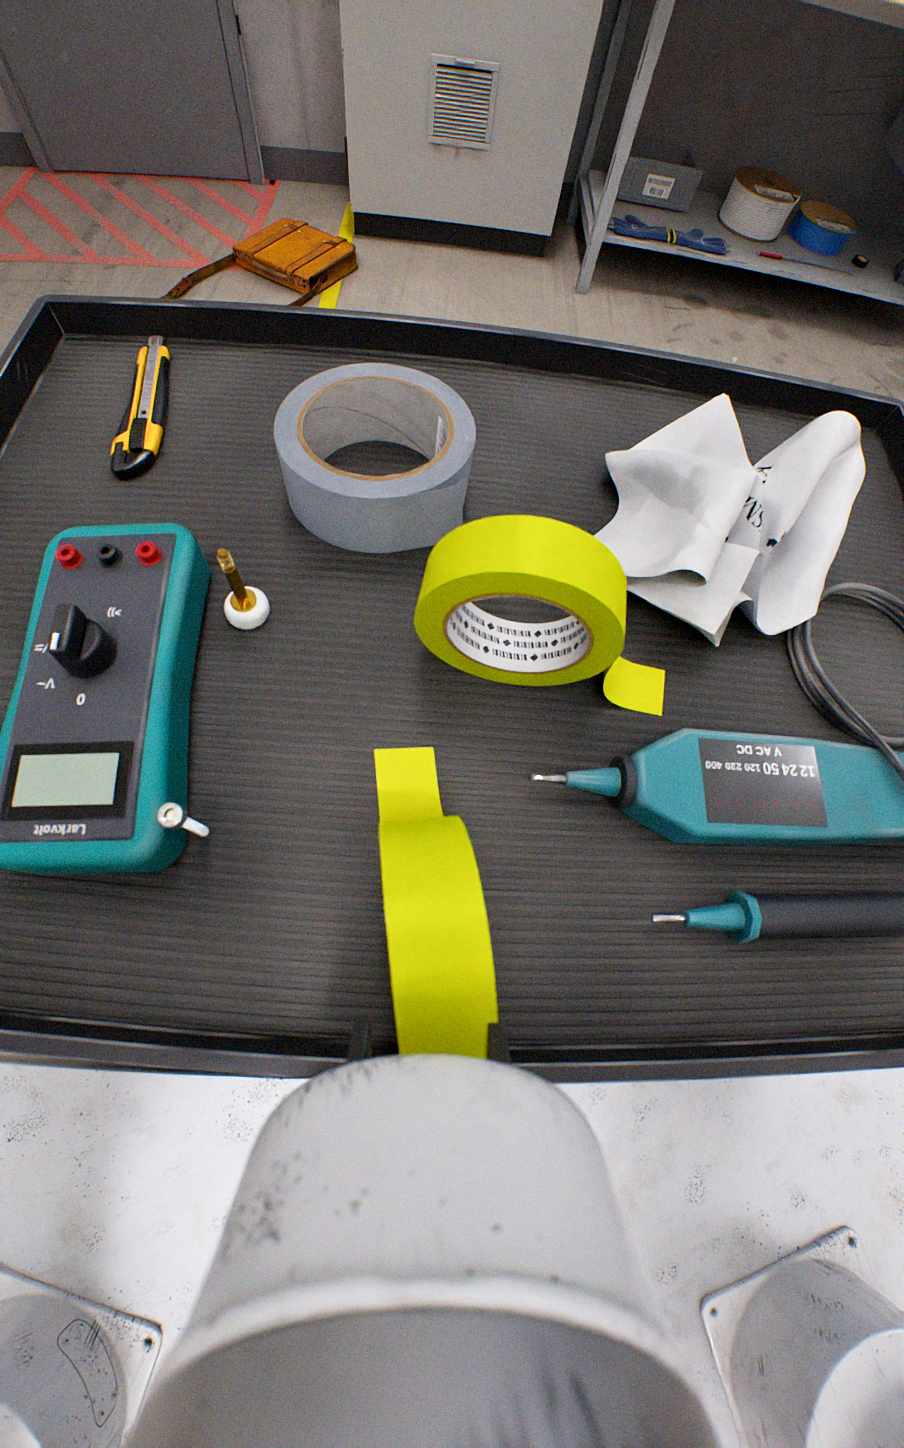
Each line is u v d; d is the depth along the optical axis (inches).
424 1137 3.29
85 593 9.36
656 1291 12.08
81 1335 10.20
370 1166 3.10
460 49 55.58
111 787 8.16
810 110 68.97
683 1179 13.04
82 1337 10.18
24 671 8.80
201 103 70.90
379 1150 3.21
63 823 7.96
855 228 72.72
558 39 54.30
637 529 11.50
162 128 73.62
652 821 9.73
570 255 80.20
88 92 69.19
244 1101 12.87
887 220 80.73
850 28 60.60
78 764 8.23
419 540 11.68
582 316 74.12
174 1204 11.90
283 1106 3.93
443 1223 2.73
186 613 9.82
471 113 61.12
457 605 8.68
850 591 12.51
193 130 73.98
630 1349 2.01
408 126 62.79
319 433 11.86
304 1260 2.57
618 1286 2.62
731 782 9.55
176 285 67.09
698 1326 11.86
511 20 53.04
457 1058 4.13
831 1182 13.23
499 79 58.00
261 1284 2.50
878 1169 13.41
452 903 6.02
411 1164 3.09
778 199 68.31
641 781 9.45
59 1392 8.99
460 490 10.69
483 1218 2.78
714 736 9.86
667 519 10.90
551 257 79.41
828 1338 10.05
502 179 68.04
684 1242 12.51
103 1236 11.50
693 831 9.24
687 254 70.74
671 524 10.62
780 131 71.69
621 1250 2.92
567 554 7.79
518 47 55.17
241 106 70.98
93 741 8.44
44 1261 11.18
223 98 70.41
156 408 12.43
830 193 78.29
